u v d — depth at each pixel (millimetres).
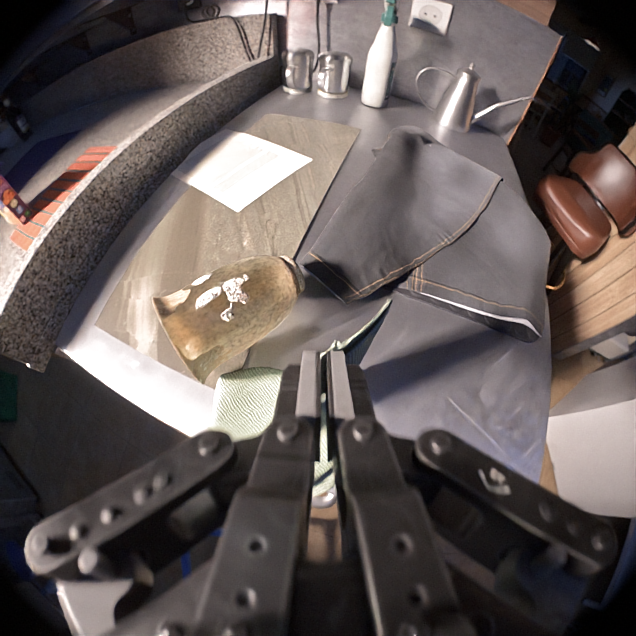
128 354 224
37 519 583
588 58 1457
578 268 1030
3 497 435
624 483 443
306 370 85
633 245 609
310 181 323
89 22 214
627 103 1140
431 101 480
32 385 935
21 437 797
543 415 212
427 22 293
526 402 218
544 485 858
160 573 665
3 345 161
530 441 201
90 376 1005
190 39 401
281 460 51
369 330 158
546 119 3270
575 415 773
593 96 2002
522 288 258
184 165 342
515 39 239
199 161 346
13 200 254
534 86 312
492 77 352
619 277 706
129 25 331
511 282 266
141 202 337
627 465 452
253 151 351
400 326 248
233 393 207
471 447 51
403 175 304
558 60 3593
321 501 267
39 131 592
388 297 260
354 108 441
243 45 415
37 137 552
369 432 57
